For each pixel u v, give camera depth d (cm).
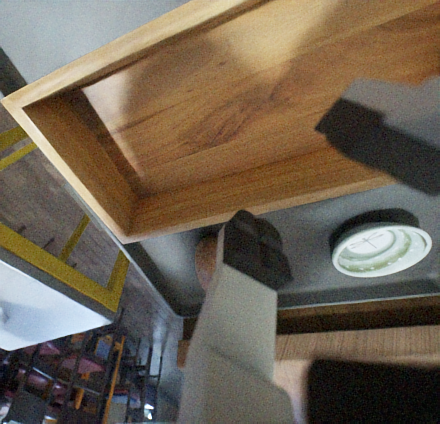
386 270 20.9
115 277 41.7
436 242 21.4
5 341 44.2
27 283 30.3
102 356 216.0
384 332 24.0
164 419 362.1
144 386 232.6
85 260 169.1
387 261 21.1
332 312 27.5
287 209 20.2
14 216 145.2
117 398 214.5
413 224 20.3
